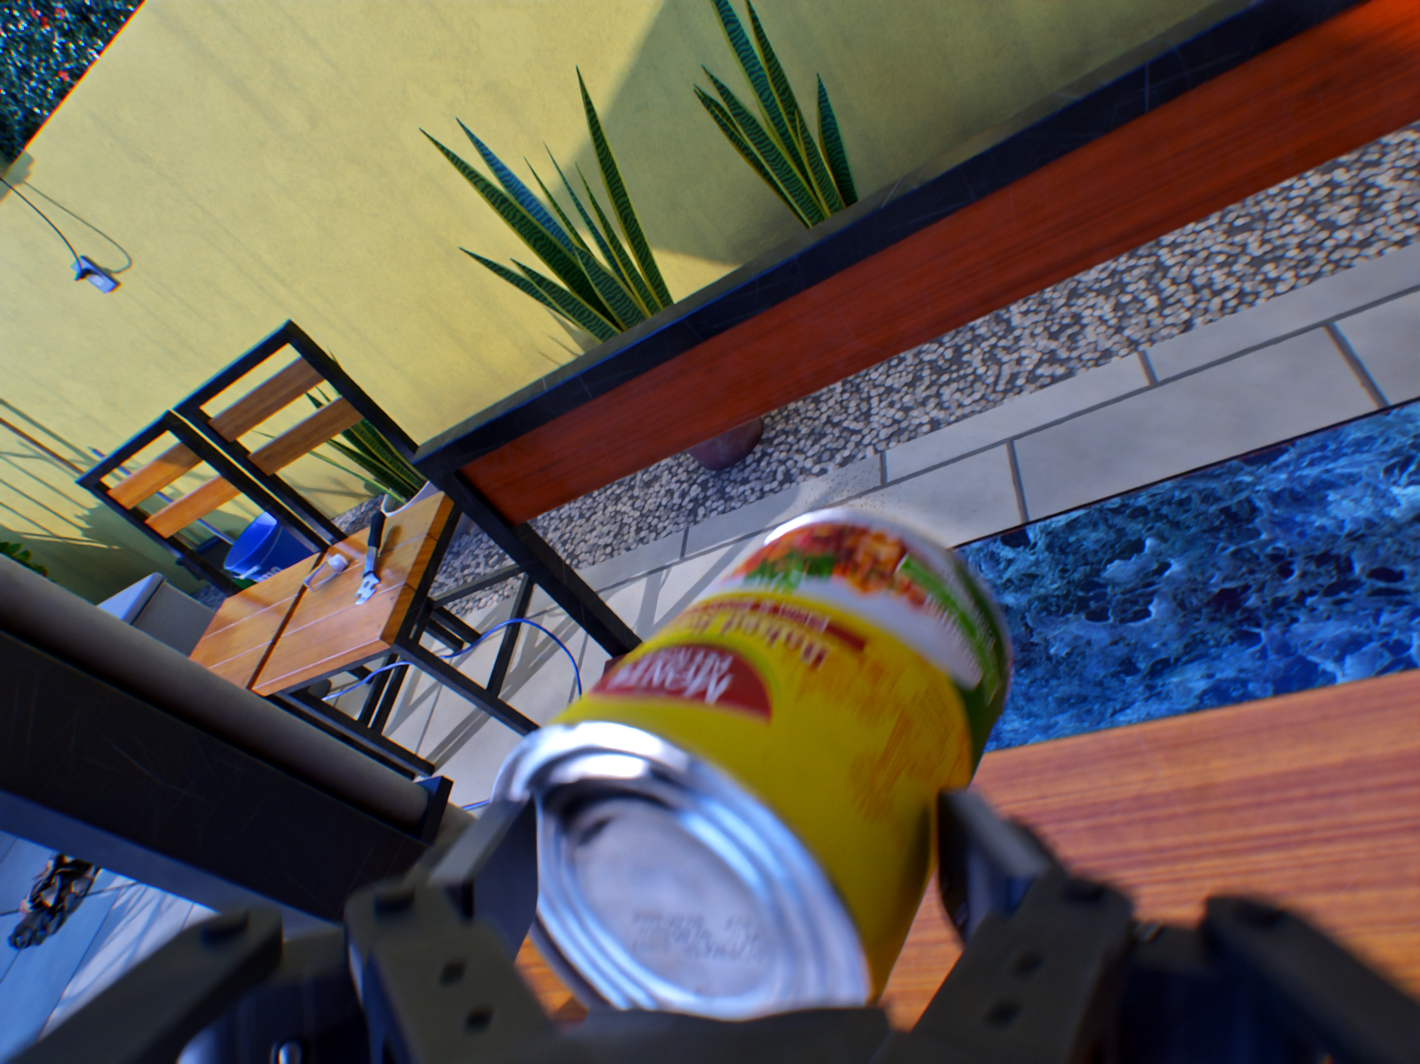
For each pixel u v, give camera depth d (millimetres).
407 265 2556
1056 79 1990
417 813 966
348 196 2407
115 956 2273
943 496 1543
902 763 147
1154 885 324
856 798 134
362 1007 101
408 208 2415
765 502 1846
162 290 2722
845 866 125
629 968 156
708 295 720
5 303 2831
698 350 760
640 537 2051
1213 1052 96
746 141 1680
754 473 1938
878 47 1980
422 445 911
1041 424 1512
